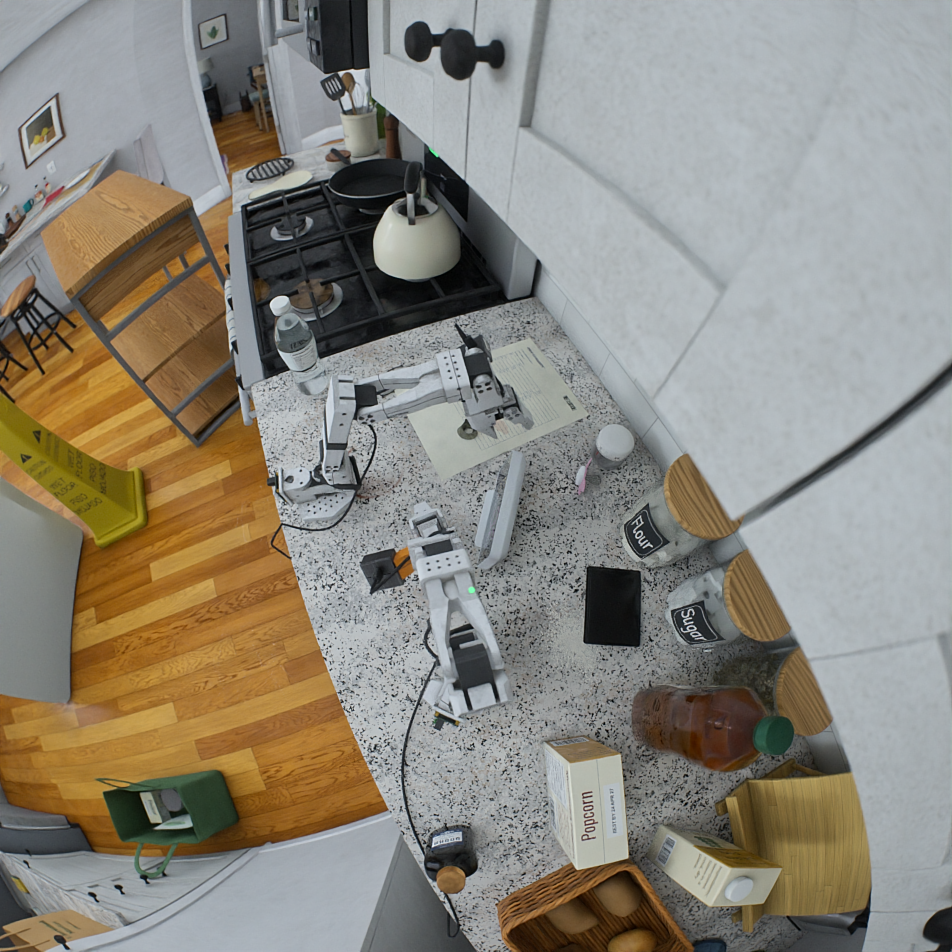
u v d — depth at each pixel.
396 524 0.633
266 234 0.961
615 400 0.764
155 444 1.634
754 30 0.061
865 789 0.109
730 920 0.363
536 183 0.202
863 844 0.260
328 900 0.524
